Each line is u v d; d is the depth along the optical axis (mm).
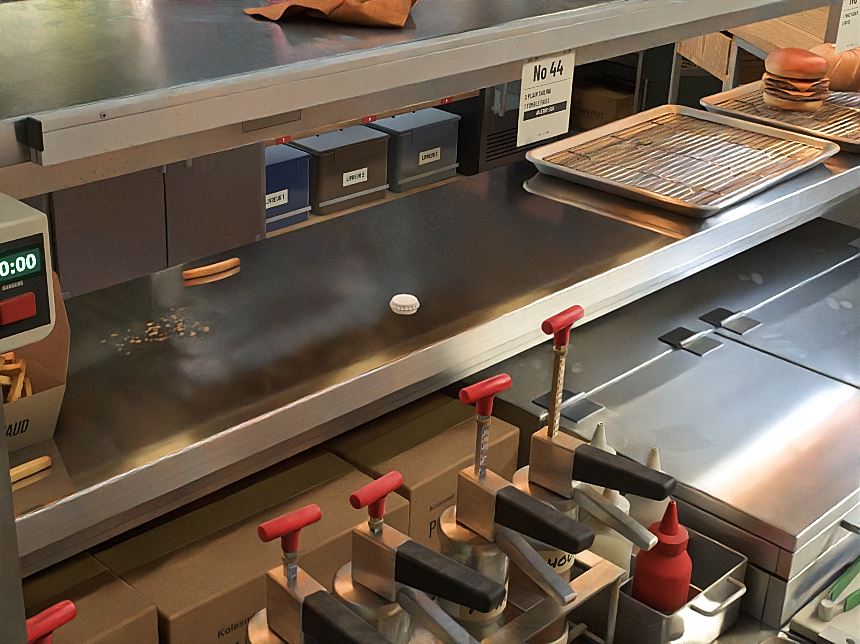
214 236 4151
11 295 859
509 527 1146
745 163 1831
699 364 1779
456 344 1335
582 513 1584
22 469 1051
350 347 1294
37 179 1034
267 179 4599
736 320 1910
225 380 1220
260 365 1251
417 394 1480
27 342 881
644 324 1889
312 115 1225
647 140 1953
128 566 1285
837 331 1896
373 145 4931
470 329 1346
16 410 1069
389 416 1612
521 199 1710
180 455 1104
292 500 1405
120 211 3856
